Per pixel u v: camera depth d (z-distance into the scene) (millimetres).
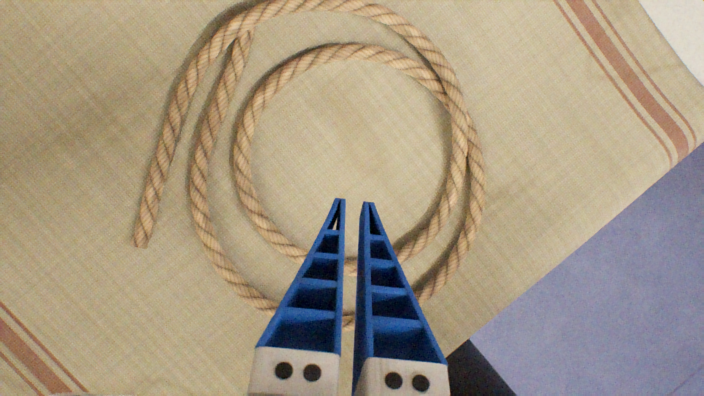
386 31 369
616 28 387
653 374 1430
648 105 392
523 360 1384
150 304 369
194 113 360
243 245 372
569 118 388
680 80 393
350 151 374
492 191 388
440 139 381
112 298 366
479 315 393
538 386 1396
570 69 385
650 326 1415
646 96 392
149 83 354
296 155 370
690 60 397
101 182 357
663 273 1404
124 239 363
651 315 1412
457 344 400
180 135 360
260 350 127
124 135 355
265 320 379
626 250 1385
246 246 373
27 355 363
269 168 369
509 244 390
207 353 377
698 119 392
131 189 360
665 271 1404
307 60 353
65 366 367
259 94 352
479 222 378
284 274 378
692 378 1445
